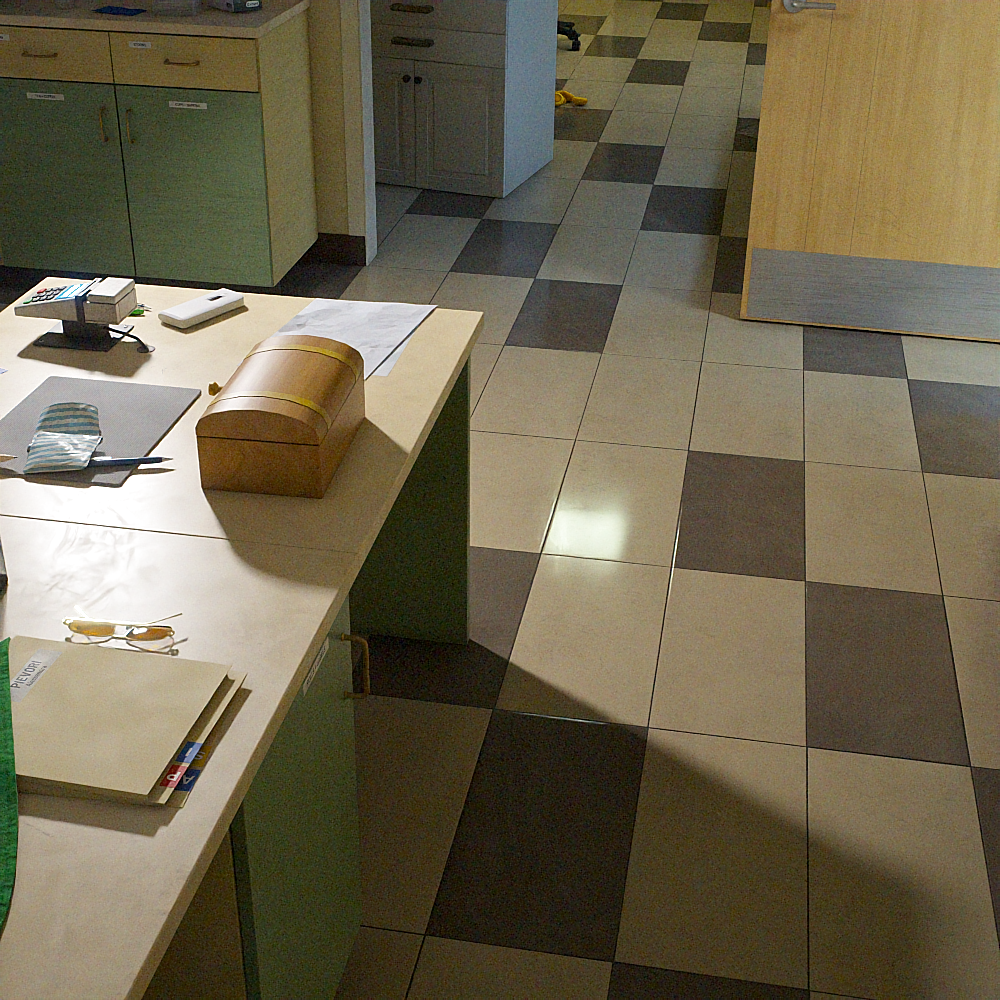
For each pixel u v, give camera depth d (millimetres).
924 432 3989
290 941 1848
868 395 4198
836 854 2511
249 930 1689
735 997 2229
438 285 4934
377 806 2601
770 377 4300
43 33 4357
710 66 8021
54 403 2323
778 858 2500
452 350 2550
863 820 2589
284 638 1759
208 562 1911
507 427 3973
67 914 1354
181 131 4428
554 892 2420
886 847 2529
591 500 3617
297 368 2143
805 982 2257
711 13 9414
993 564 3376
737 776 2691
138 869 1408
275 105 4481
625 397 4159
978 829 2573
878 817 2597
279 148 4560
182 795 1503
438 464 2855
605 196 5861
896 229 4444
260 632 1769
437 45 5617
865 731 2815
